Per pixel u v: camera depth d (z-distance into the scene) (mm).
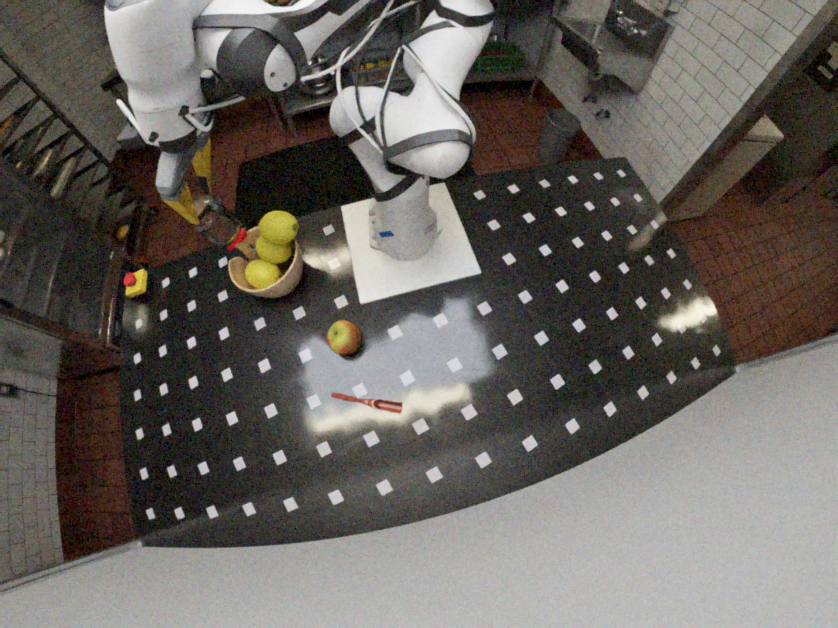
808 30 396
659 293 729
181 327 711
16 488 741
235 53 214
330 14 251
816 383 284
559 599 195
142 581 307
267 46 221
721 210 1779
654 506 281
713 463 294
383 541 477
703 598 118
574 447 600
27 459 856
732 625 86
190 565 400
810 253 1655
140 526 510
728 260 1613
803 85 1082
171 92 234
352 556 426
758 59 595
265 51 223
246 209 1759
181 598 271
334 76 1840
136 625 188
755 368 559
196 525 529
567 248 779
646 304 718
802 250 1665
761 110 700
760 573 106
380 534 519
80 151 1103
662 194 1339
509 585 247
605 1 1130
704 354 661
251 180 1850
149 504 536
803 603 69
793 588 80
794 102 1196
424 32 394
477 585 265
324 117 2080
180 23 182
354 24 1816
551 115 1682
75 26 983
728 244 1662
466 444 612
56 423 1111
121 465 1189
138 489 547
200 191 1856
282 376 667
